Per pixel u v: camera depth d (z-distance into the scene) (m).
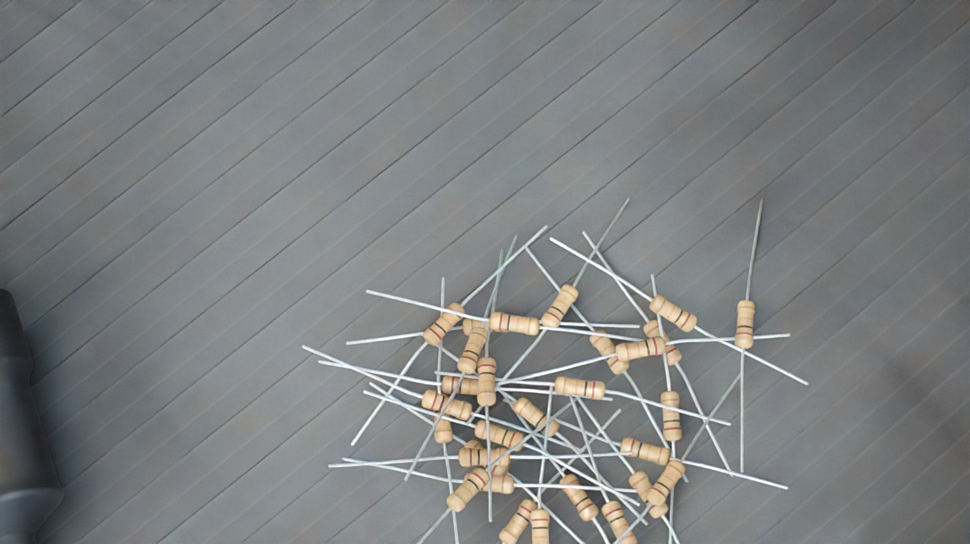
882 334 0.439
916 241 0.444
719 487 0.431
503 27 0.468
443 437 0.433
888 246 0.445
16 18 0.478
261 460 0.441
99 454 0.443
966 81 0.455
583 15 0.467
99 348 0.451
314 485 0.438
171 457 0.442
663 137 0.456
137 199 0.462
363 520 0.435
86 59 0.473
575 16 0.467
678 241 0.448
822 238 0.447
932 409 0.434
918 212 0.447
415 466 0.438
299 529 0.436
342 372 0.445
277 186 0.459
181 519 0.438
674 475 0.424
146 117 0.468
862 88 0.456
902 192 0.448
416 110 0.463
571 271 0.448
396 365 0.445
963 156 0.450
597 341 0.440
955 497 0.427
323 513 0.436
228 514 0.438
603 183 0.454
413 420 0.441
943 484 0.428
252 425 0.444
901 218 0.447
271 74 0.468
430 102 0.463
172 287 0.454
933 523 0.425
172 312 0.452
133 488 0.441
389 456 0.439
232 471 0.440
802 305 0.443
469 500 0.435
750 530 0.428
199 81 0.469
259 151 0.463
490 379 0.432
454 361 0.444
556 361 0.443
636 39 0.464
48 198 0.463
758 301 0.443
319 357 0.447
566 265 0.449
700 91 0.459
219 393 0.446
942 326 0.439
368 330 0.448
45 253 0.459
